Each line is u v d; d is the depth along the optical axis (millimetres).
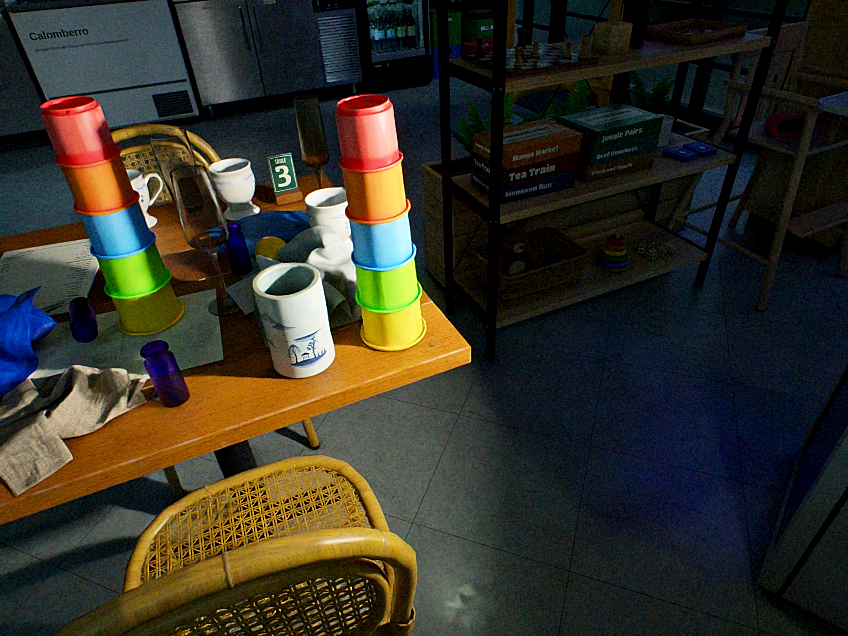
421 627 1206
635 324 2040
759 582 1227
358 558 487
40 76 3818
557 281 1930
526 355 1927
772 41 1678
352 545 475
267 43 4292
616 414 1684
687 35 1609
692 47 1600
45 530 1448
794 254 2386
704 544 1330
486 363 1903
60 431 677
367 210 683
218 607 449
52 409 737
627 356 1898
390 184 671
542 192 1695
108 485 667
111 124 4145
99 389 757
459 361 813
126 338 862
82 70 3898
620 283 1991
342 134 641
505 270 1942
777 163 2388
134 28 3896
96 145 713
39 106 3917
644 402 1719
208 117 4556
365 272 741
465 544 1360
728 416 1656
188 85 4222
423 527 1403
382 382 770
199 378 778
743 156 3319
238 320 889
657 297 2173
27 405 722
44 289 987
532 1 5021
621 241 1994
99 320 906
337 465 1009
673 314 2079
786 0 1616
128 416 723
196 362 806
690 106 3732
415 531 1395
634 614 1207
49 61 3795
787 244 2457
